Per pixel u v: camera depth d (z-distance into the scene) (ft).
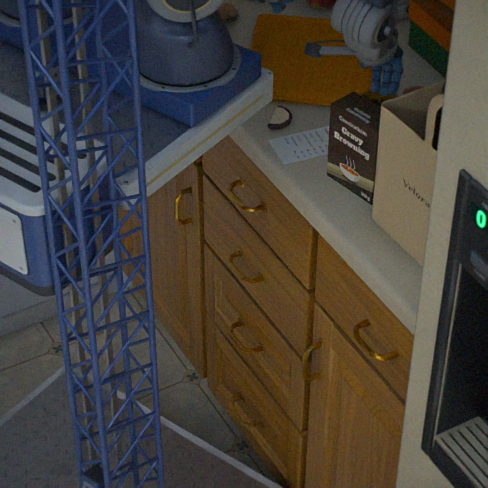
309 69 7.577
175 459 8.580
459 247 4.654
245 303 8.134
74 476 8.481
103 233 5.761
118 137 5.988
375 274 6.377
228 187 7.506
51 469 8.524
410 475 5.658
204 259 8.626
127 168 5.451
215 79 6.099
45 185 5.200
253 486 8.415
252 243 7.712
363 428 7.208
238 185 7.540
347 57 7.651
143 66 6.065
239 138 7.254
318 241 6.907
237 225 7.824
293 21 7.937
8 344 10.182
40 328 10.309
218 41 5.964
